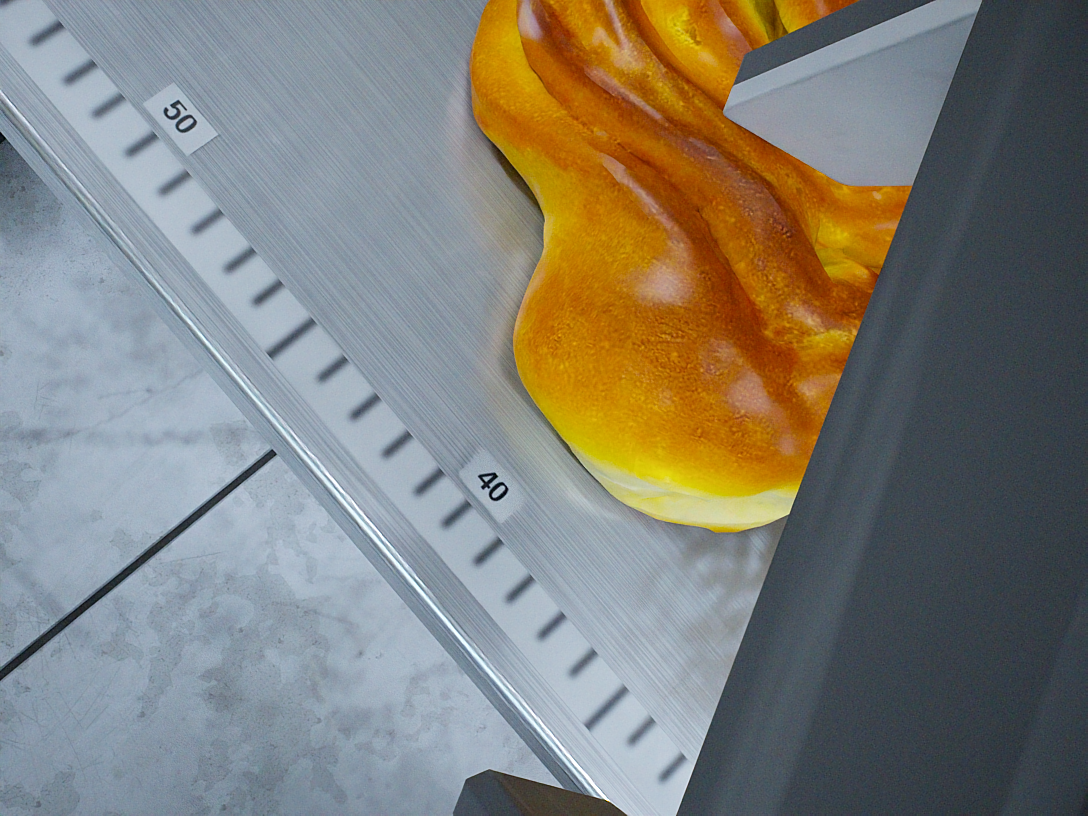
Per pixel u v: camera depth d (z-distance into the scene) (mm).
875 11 111
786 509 254
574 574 255
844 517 69
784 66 125
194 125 249
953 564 60
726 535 264
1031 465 58
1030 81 68
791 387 227
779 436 228
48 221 1110
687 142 227
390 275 255
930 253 70
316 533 1127
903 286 71
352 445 247
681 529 262
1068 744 52
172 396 1114
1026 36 70
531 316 239
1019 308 63
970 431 62
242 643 1095
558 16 237
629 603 257
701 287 224
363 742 1108
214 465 1113
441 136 262
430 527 248
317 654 1110
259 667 1095
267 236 250
